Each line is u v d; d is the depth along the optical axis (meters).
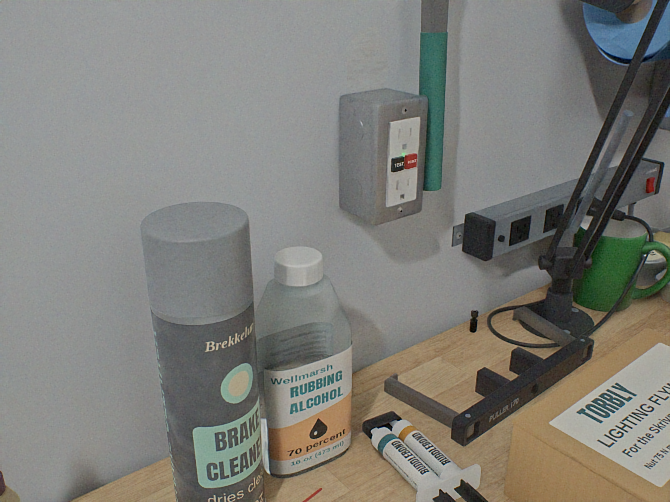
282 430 0.503
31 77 0.411
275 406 0.493
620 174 0.586
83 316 0.485
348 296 0.652
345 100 0.557
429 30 0.557
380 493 0.512
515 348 0.657
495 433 0.577
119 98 0.450
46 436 0.498
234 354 0.413
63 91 0.426
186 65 0.472
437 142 0.592
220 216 0.406
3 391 0.466
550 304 0.733
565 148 0.803
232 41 0.488
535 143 0.761
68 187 0.448
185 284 0.383
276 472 0.520
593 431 0.469
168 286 0.386
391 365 0.672
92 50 0.429
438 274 0.729
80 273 0.473
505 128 0.718
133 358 0.524
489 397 0.585
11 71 0.403
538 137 0.761
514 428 0.484
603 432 0.468
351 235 0.628
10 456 0.485
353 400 0.620
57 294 0.468
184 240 0.373
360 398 0.622
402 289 0.699
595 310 0.772
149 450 0.563
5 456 0.483
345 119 0.563
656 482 0.423
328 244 0.613
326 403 0.513
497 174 0.736
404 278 0.695
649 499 0.410
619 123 0.579
